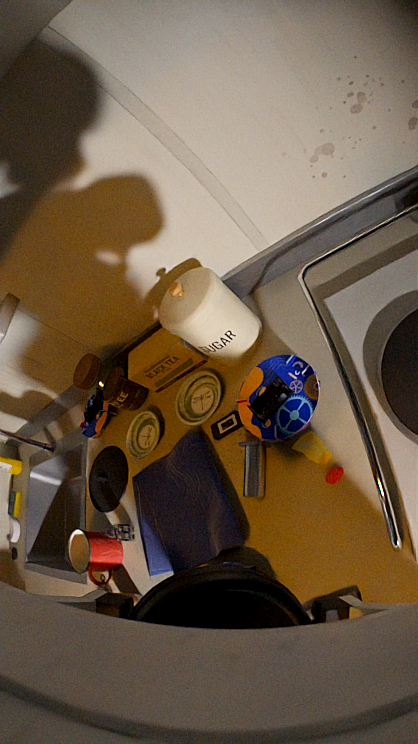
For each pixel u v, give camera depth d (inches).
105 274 19.12
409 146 12.35
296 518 13.17
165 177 14.16
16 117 9.20
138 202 15.20
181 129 11.93
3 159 10.88
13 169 11.58
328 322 16.54
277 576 12.28
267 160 13.81
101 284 19.77
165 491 18.53
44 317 21.33
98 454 25.23
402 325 12.65
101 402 25.85
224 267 20.05
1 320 17.32
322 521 12.33
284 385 15.32
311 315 17.49
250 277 20.31
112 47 7.56
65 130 10.71
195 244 18.22
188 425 20.16
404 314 13.20
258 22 7.08
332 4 5.66
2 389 28.67
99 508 22.26
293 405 14.47
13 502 32.80
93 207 14.90
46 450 31.33
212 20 6.98
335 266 17.70
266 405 15.36
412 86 8.92
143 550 17.96
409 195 14.85
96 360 20.99
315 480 13.45
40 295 19.48
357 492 11.93
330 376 15.21
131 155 12.75
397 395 11.69
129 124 11.26
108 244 17.21
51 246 16.42
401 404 11.42
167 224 16.73
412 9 4.48
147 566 17.17
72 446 29.17
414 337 12.05
